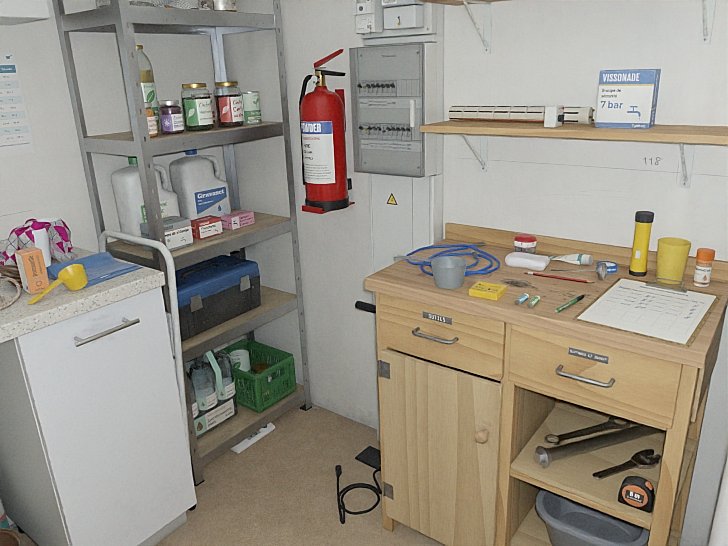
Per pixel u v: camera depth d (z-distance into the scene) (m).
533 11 1.515
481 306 1.341
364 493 1.982
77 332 1.403
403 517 1.732
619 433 1.509
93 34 1.840
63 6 1.745
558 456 1.443
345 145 1.936
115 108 1.941
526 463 1.465
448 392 1.490
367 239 2.077
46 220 1.752
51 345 1.357
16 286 1.419
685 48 1.336
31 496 1.574
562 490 1.390
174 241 1.869
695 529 1.651
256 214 2.306
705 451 1.572
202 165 2.078
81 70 1.830
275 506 1.937
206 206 2.119
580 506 1.713
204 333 2.022
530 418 1.578
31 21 1.566
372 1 1.643
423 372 1.522
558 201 1.620
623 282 1.422
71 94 1.802
